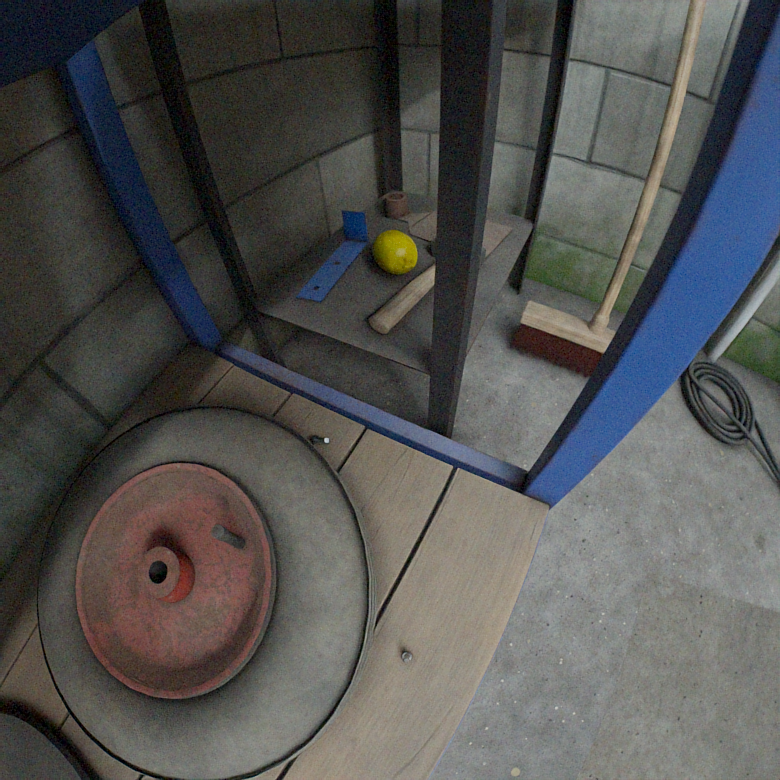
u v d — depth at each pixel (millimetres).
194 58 314
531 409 672
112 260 363
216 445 319
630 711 334
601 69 460
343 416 439
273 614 238
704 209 107
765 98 63
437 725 234
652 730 307
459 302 347
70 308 330
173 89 271
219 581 271
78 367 365
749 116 71
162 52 233
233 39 341
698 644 375
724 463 569
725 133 84
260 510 293
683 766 258
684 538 492
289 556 259
